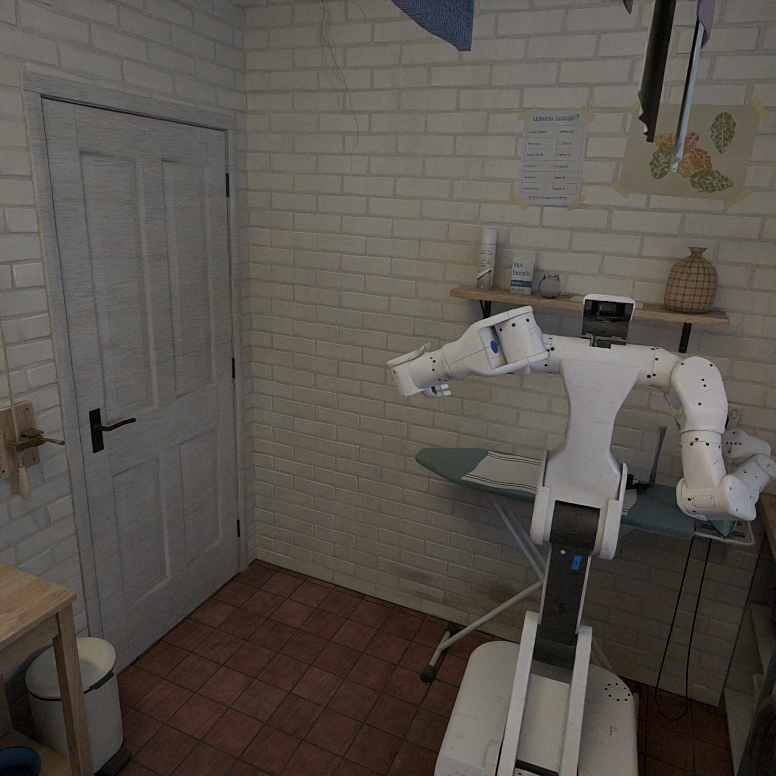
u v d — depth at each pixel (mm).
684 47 1810
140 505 2276
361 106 2252
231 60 2330
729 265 1912
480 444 2414
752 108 1780
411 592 2742
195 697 2229
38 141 1661
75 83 1734
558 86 1975
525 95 2019
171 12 2026
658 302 2020
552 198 2066
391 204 2306
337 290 2497
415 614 2734
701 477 1395
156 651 2440
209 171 2318
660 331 2041
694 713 2271
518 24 1973
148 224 2086
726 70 1784
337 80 2265
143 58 1954
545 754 1679
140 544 2310
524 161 2071
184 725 2111
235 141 2403
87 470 2017
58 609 1495
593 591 2383
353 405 2608
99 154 1873
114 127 1896
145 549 2340
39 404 1813
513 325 1290
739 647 2185
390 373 2495
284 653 2463
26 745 1784
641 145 1918
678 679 2338
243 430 2776
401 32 2126
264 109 2415
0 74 1556
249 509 2963
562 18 1919
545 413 2277
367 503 2714
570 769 1547
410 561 2701
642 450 2169
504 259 2189
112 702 1911
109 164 1910
